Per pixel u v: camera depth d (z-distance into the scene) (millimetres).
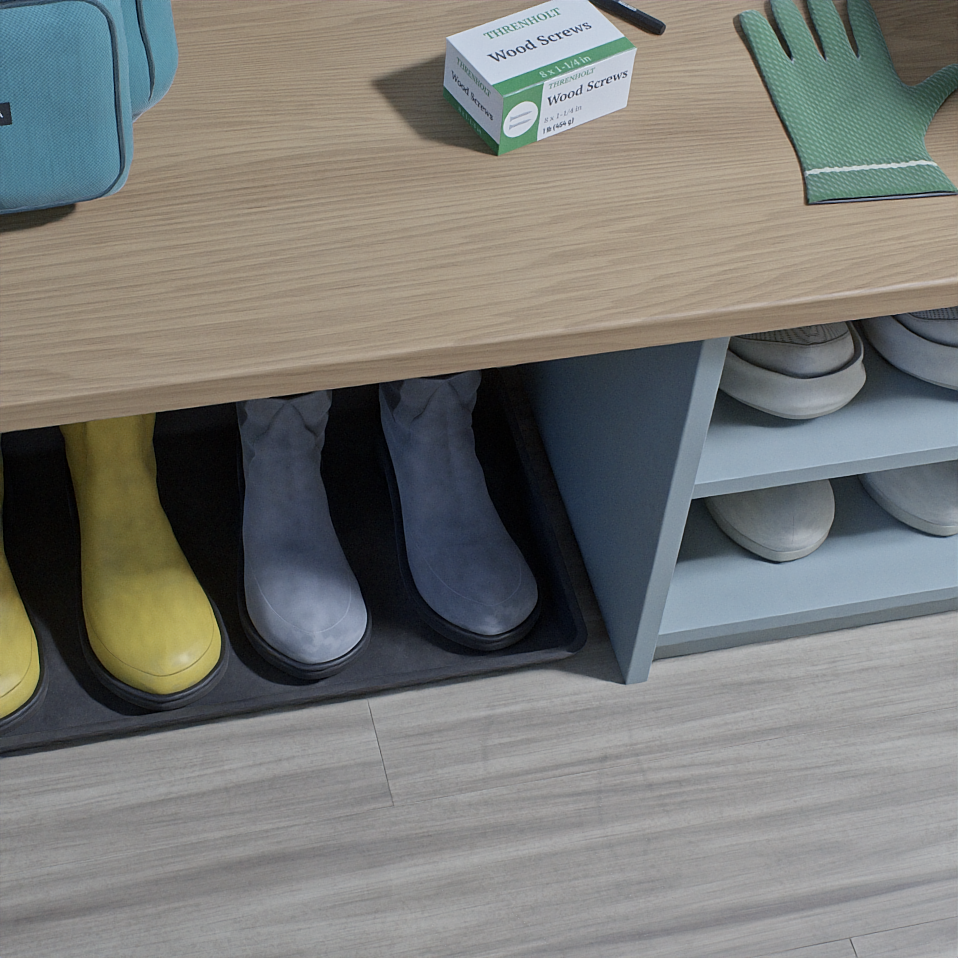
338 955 1503
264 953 1500
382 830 1573
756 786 1622
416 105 1423
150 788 1583
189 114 1400
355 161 1381
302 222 1338
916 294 1347
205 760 1602
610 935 1529
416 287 1307
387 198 1359
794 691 1684
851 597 1675
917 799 1625
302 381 1268
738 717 1663
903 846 1596
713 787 1619
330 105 1416
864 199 1388
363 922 1522
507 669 1669
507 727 1642
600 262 1334
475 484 1701
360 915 1525
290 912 1523
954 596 1703
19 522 1736
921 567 1701
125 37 1221
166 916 1514
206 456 1798
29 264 1296
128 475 1620
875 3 1536
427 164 1384
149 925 1508
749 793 1618
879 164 1409
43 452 1787
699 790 1616
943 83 1467
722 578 1679
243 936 1507
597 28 1408
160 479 1777
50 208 1330
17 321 1263
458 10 1495
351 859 1555
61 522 1739
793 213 1378
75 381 1235
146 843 1552
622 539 1623
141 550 1636
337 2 1491
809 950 1532
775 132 1431
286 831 1567
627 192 1380
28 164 1248
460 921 1528
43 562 1711
